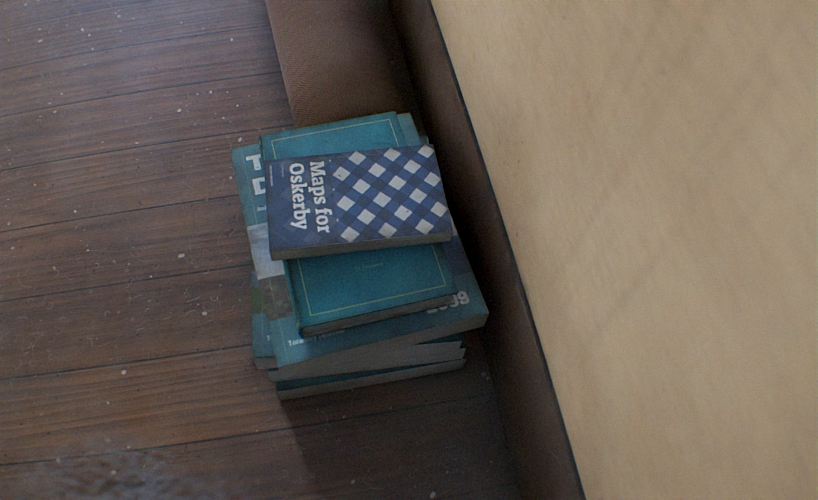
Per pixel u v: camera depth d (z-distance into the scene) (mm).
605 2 421
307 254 663
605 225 479
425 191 691
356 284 656
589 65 462
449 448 751
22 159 906
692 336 382
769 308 306
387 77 881
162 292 821
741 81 301
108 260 838
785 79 269
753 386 326
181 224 869
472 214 775
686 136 358
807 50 251
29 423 729
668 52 360
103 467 713
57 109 953
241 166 750
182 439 736
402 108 870
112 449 724
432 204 684
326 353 650
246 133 947
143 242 853
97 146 923
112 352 779
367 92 840
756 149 299
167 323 802
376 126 751
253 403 762
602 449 536
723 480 361
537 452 654
